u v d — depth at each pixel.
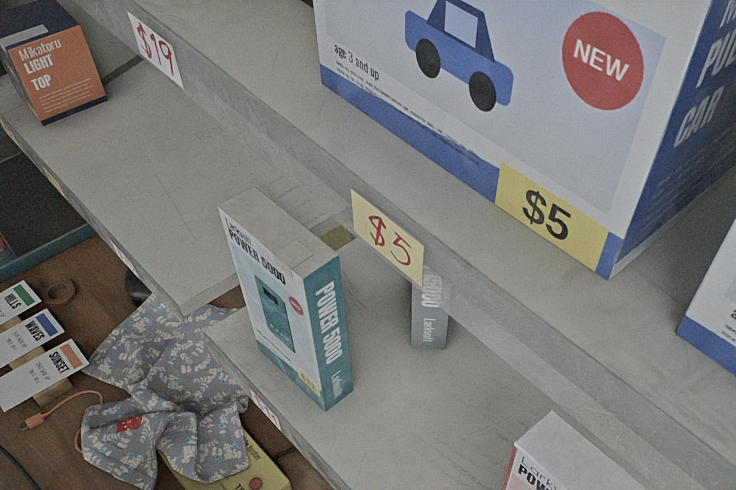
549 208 0.232
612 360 0.213
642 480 0.553
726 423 0.200
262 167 0.766
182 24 0.318
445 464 0.557
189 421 1.102
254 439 1.154
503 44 0.207
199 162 0.768
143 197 0.733
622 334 0.219
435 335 0.608
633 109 0.187
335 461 0.557
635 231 0.219
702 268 0.236
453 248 0.239
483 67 0.219
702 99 0.189
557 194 0.226
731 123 0.221
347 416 0.582
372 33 0.250
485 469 0.555
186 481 1.060
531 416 0.585
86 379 1.218
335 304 0.493
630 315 0.223
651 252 0.240
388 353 0.621
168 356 1.224
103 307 1.313
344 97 0.286
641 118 0.186
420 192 0.256
